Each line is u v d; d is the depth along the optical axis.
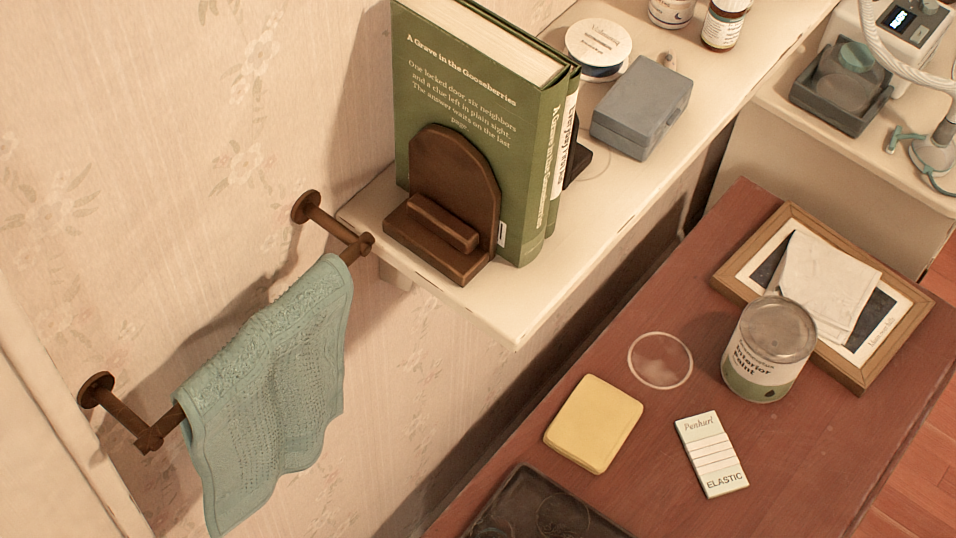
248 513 0.942
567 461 1.523
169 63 0.661
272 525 1.250
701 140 1.000
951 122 1.614
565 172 0.939
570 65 0.752
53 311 0.706
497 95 0.771
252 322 0.813
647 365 1.612
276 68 0.754
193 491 1.030
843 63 1.639
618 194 0.961
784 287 1.646
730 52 1.064
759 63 1.057
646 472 1.518
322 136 0.855
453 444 1.681
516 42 0.764
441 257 0.898
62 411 0.733
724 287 1.667
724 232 1.751
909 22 1.674
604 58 1.019
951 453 2.096
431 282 0.905
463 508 1.479
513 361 1.688
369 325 1.147
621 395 1.566
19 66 0.565
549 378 1.944
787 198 1.866
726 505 1.494
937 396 1.606
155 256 0.764
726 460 1.521
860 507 1.502
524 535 1.456
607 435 1.529
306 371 0.877
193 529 1.079
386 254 0.924
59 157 0.629
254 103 0.756
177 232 0.769
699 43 1.069
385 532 1.655
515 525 1.463
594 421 1.540
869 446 1.550
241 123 0.757
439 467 1.691
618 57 1.020
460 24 0.771
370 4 0.803
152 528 1.003
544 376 1.909
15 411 0.701
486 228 0.882
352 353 1.153
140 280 0.766
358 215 0.938
